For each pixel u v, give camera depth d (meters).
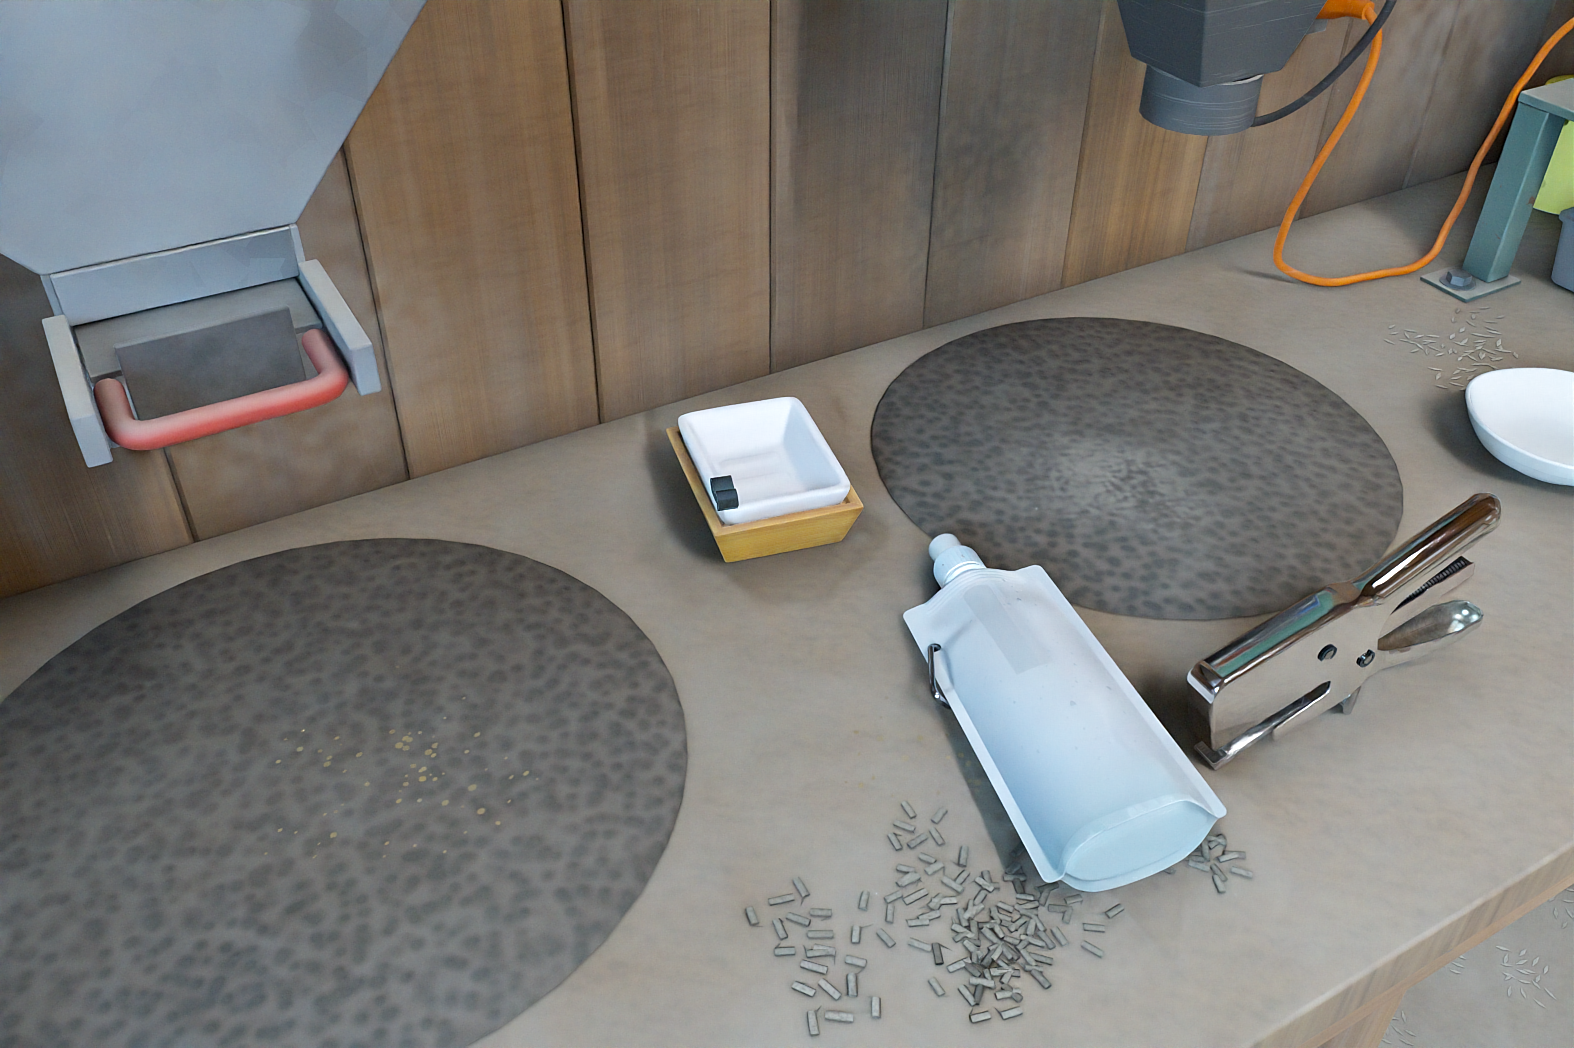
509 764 0.722
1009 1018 0.611
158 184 0.482
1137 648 0.805
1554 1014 1.196
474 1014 0.605
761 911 0.655
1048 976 0.628
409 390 0.897
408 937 0.636
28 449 0.791
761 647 0.801
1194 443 0.968
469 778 0.714
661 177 0.906
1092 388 1.025
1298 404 1.011
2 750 0.725
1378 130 1.266
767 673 0.784
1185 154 1.151
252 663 0.780
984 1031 0.606
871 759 0.733
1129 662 0.795
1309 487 0.928
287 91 0.483
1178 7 0.742
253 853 0.674
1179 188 1.170
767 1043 0.600
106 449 0.450
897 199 1.018
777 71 0.907
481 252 0.869
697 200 0.930
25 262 0.476
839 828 0.695
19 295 0.743
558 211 0.881
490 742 0.734
